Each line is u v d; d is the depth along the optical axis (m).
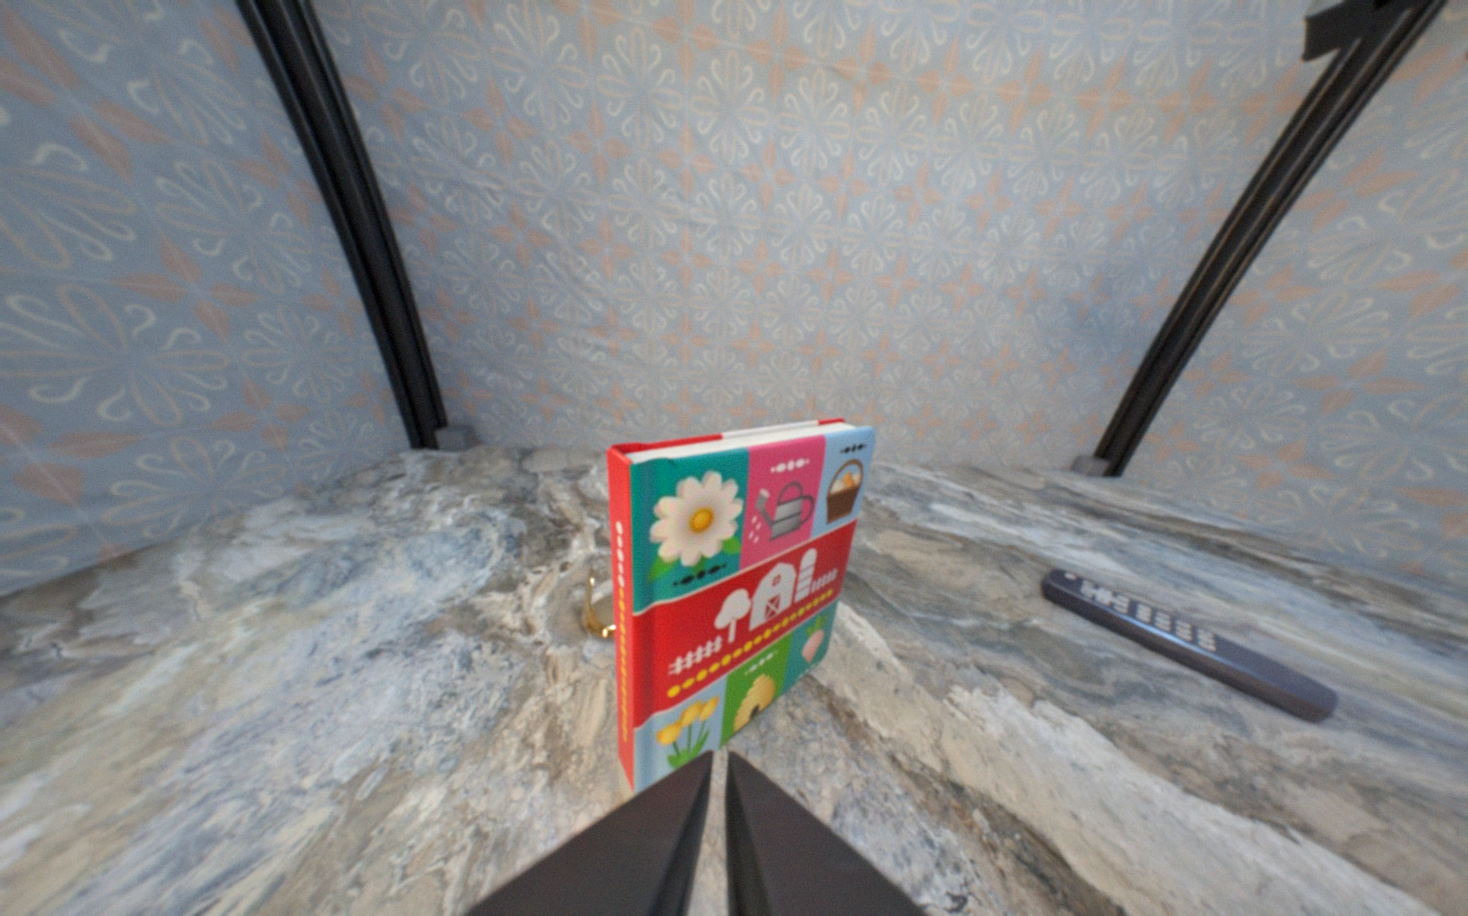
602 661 0.276
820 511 0.207
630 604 0.144
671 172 0.550
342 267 0.517
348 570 0.350
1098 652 0.333
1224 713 0.295
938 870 0.190
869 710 0.259
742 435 0.180
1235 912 0.199
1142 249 0.671
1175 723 0.281
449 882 0.176
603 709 0.244
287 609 0.308
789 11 0.506
